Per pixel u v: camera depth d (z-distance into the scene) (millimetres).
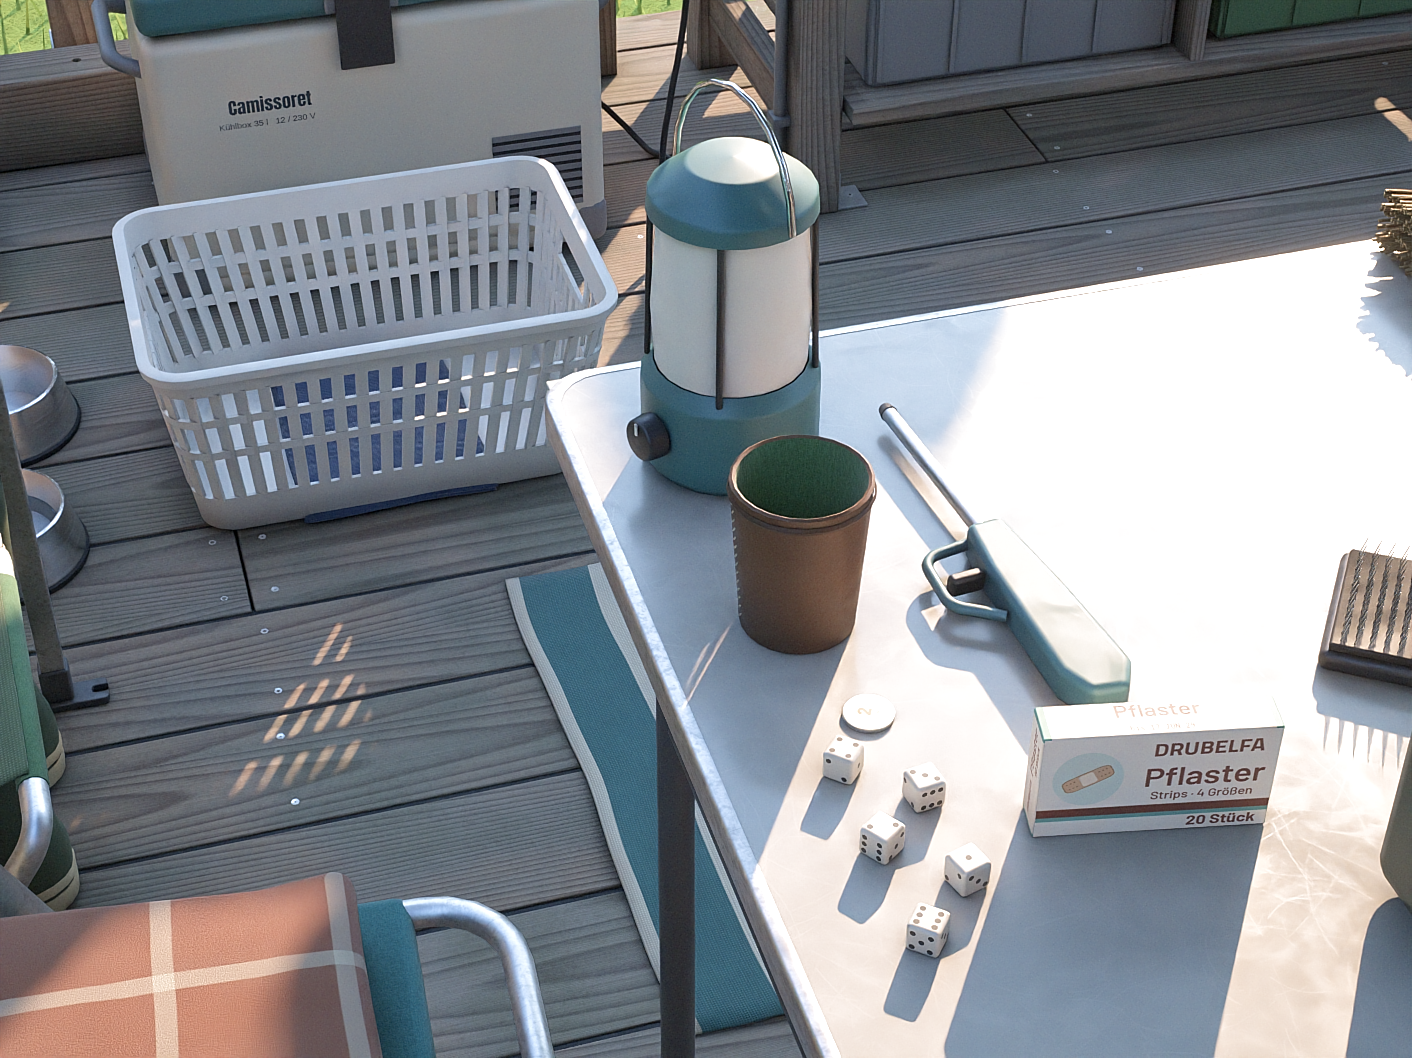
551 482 2446
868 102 2792
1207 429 1328
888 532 1253
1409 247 1451
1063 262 2793
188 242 2640
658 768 1513
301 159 2619
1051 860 1063
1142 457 1307
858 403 1347
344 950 1250
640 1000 1897
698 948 1934
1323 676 1163
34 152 2946
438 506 2413
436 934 1952
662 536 1249
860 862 1062
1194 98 3121
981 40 2816
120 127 2960
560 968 1923
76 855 2022
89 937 1255
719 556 1236
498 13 2584
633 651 2229
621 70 3179
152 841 2035
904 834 1062
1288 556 1238
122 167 2966
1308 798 1095
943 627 1191
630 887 1984
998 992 1002
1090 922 1034
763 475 1173
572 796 2080
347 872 2006
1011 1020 990
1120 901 1044
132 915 1267
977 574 1199
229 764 2111
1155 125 3062
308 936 1255
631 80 3156
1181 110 3094
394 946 1338
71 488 2434
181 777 2098
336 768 2108
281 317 2692
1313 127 3058
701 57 3166
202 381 2212
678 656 1173
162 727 2149
